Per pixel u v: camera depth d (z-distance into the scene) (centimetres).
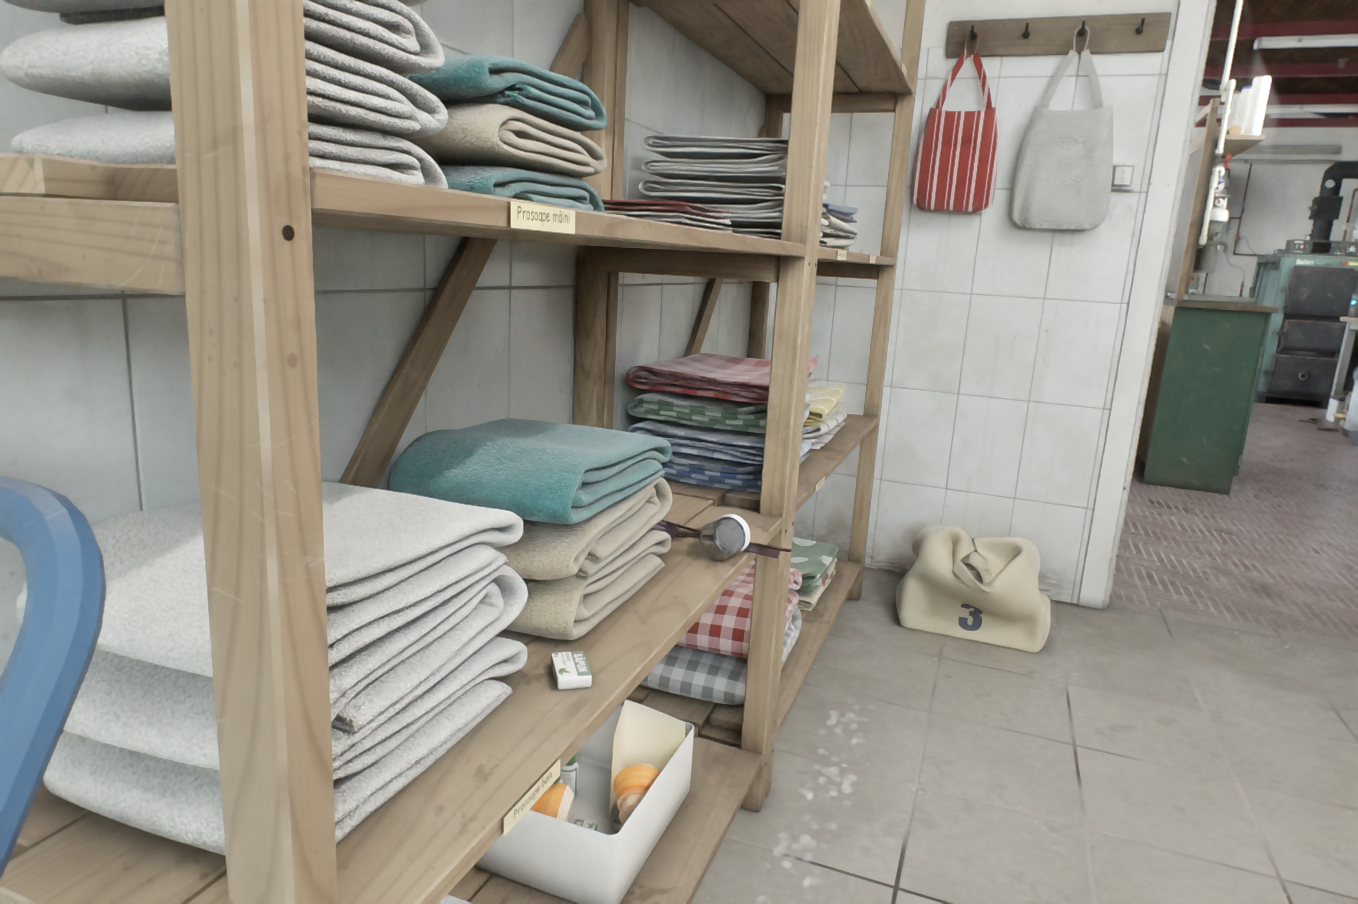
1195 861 146.0
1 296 63.5
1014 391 254.0
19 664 30.6
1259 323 390.4
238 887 43.9
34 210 40.1
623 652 89.1
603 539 97.0
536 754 70.2
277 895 42.9
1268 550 323.4
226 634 40.6
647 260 137.6
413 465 92.3
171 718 55.6
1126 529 340.4
